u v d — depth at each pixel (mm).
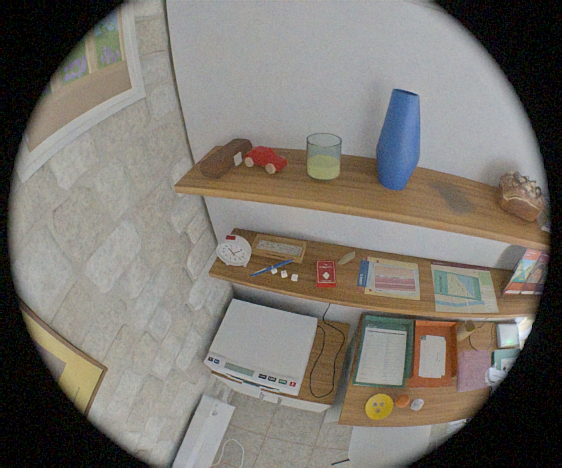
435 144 511
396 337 957
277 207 816
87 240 418
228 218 922
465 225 396
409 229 712
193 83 587
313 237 860
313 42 442
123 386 499
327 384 951
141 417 547
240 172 576
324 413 1280
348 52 436
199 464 736
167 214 715
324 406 947
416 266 740
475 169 500
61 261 344
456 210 431
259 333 1014
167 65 537
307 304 1178
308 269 777
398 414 682
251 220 893
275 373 886
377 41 394
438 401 671
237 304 1130
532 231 353
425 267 733
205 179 566
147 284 651
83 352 371
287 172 561
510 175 379
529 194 335
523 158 395
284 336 997
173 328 794
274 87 549
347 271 759
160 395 683
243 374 882
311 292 714
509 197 381
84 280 419
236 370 895
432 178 524
